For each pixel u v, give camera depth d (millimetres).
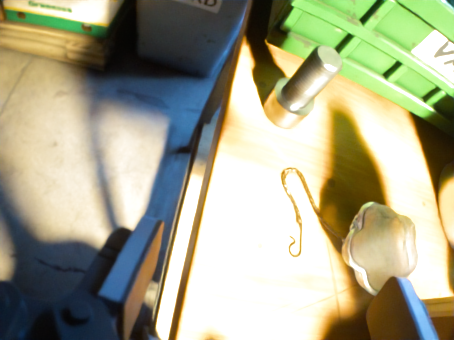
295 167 217
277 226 199
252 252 189
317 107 241
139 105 1031
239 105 220
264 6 265
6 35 935
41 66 967
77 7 769
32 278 761
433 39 187
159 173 978
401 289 92
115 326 66
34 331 53
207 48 981
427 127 282
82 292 68
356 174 232
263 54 243
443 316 144
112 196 913
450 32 169
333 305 193
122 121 996
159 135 1018
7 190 812
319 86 184
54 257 803
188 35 937
